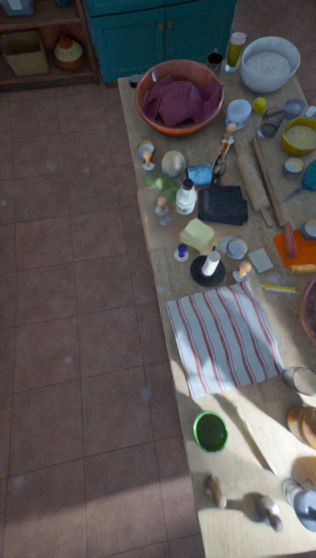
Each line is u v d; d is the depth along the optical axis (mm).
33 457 1599
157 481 1546
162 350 1764
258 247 1082
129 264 1972
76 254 2008
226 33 2283
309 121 1197
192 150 1250
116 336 1801
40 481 1564
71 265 1980
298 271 1019
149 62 2361
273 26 2724
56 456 1596
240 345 919
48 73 2466
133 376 1718
